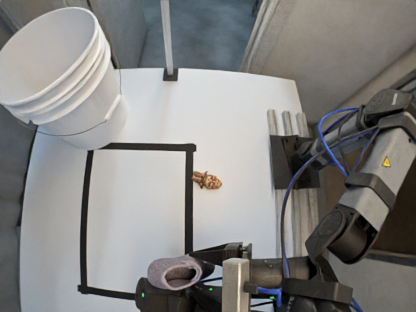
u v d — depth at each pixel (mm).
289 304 181
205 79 731
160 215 581
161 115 673
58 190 568
